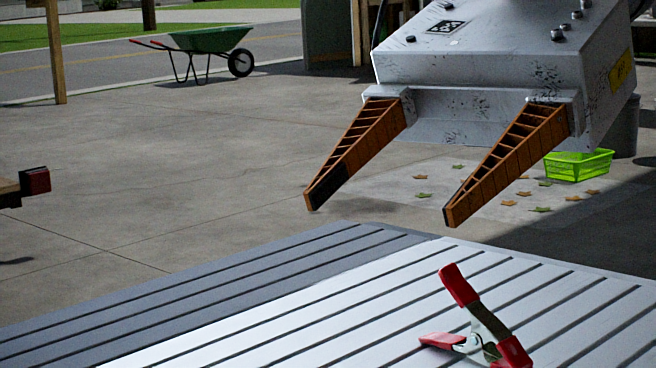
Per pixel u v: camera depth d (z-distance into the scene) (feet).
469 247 4.974
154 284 4.629
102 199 16.398
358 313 4.115
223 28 34.197
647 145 18.634
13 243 13.874
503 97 1.585
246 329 4.017
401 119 1.666
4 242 13.949
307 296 4.361
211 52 32.306
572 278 4.404
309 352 3.721
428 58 1.646
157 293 4.495
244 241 13.434
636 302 4.047
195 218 14.820
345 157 1.528
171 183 17.381
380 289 4.405
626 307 3.997
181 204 15.763
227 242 13.425
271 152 19.820
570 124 1.493
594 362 3.472
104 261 12.789
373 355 3.661
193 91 30.724
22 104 30.059
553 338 3.767
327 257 4.931
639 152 18.015
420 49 1.658
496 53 1.565
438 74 1.654
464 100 1.633
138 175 18.228
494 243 12.733
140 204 15.902
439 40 1.675
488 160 1.401
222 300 4.376
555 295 4.196
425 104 1.685
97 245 13.575
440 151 19.039
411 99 1.683
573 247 12.361
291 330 3.963
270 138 21.454
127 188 17.155
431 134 1.737
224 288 4.525
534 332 3.794
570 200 14.737
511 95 1.573
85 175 18.487
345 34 34.743
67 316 4.231
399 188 16.105
